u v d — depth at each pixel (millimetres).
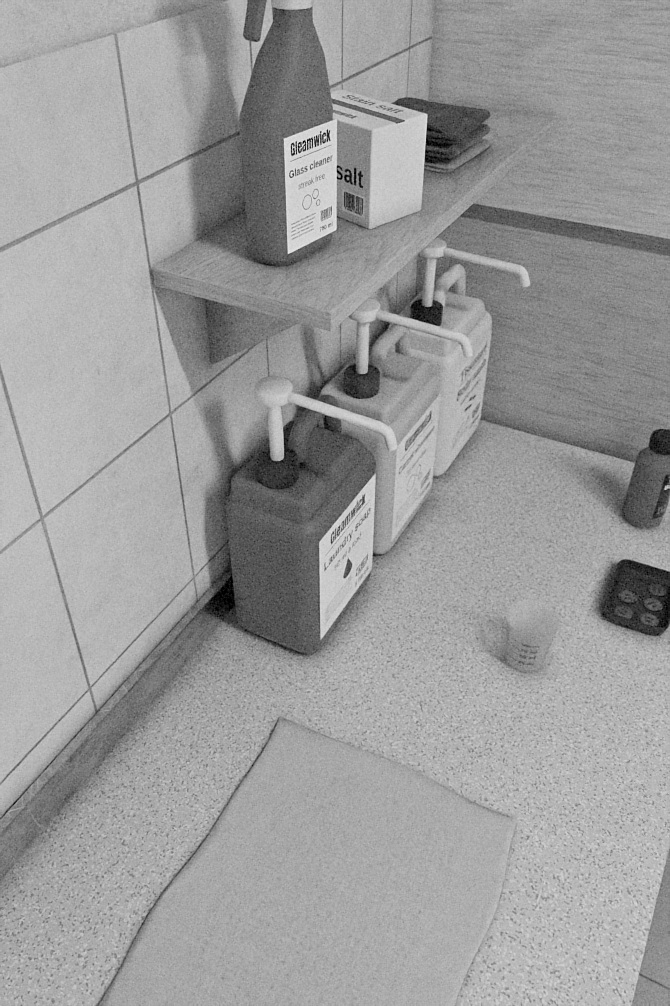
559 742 1026
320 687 1089
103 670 977
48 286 724
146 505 953
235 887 886
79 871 904
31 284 706
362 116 874
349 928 855
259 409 1120
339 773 988
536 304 1402
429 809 953
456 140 1009
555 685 1092
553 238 1327
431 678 1100
